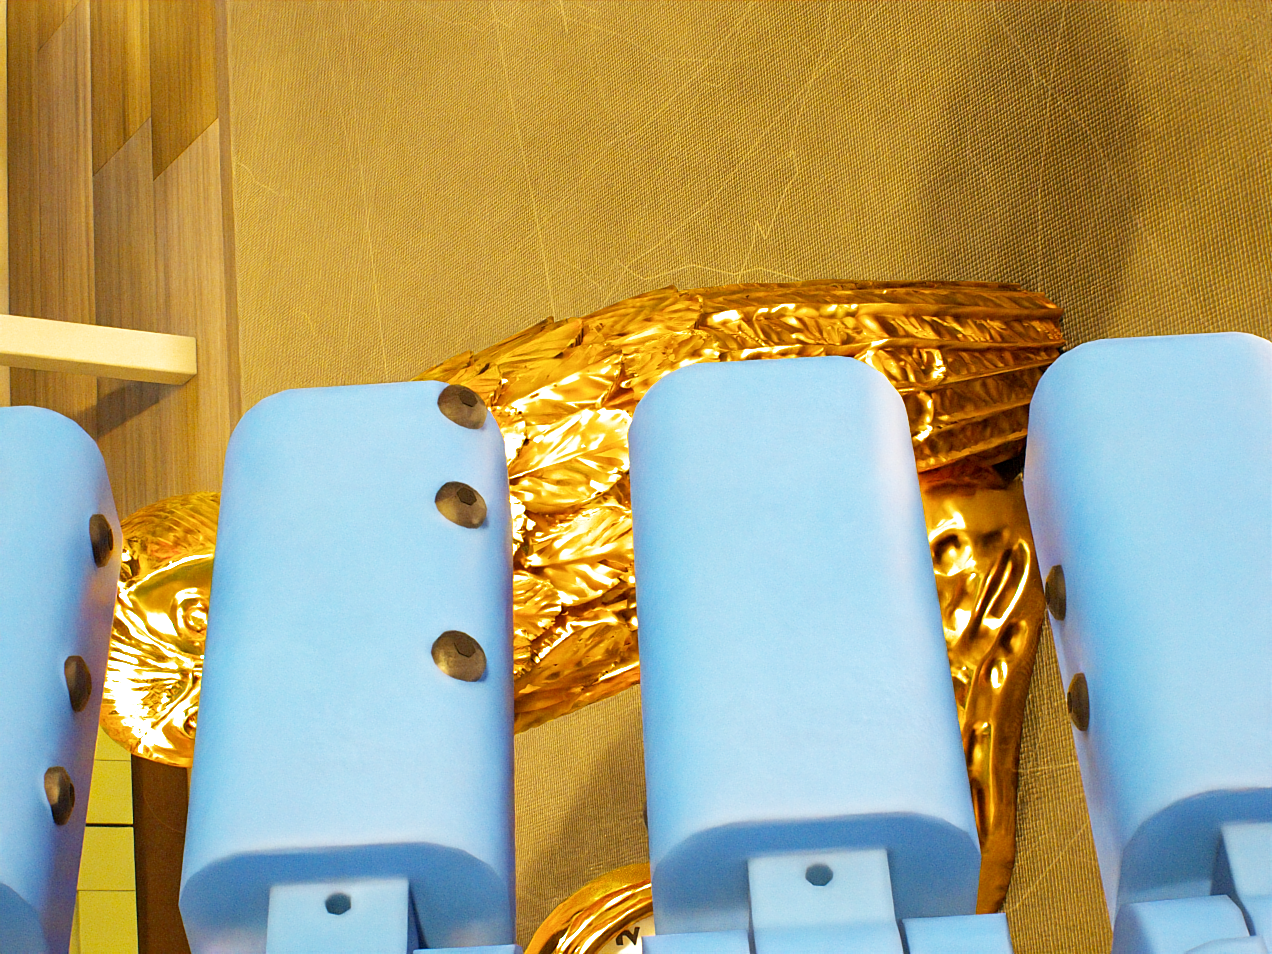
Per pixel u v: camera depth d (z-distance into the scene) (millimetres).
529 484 196
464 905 106
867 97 256
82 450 123
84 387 2946
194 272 2693
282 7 378
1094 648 112
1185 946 99
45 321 2581
